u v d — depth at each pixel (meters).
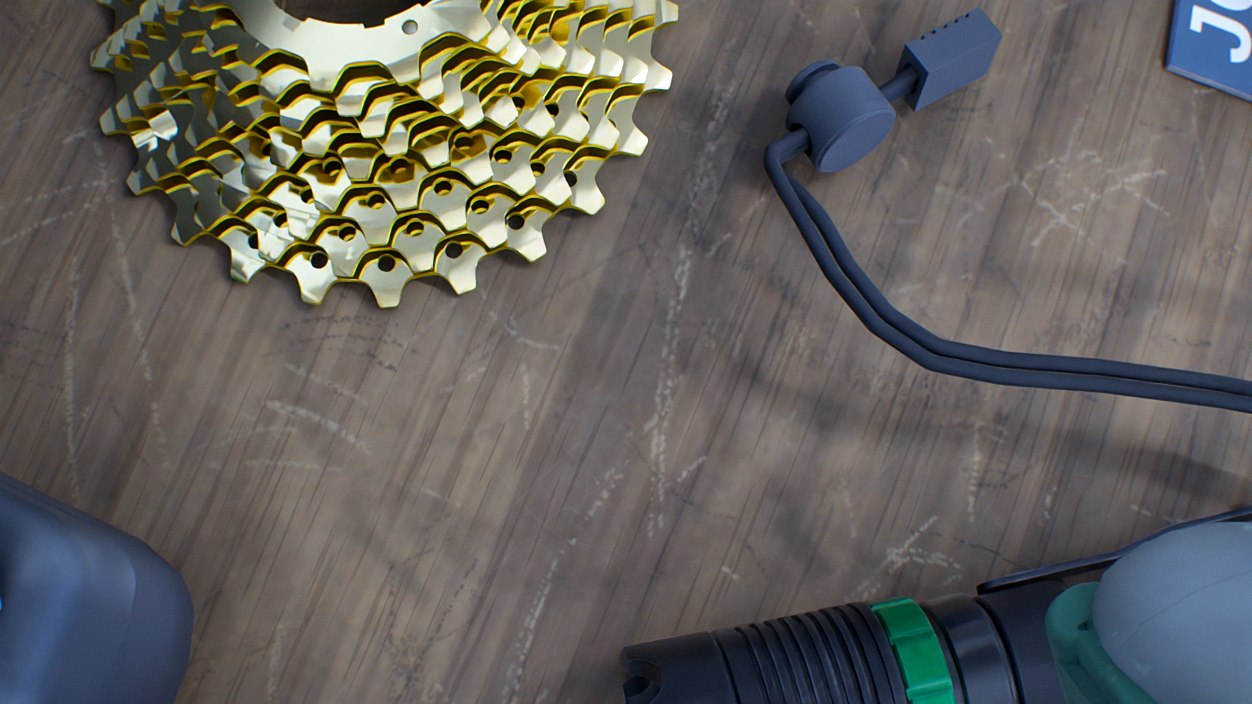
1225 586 0.065
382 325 0.240
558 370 0.240
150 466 0.234
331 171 0.232
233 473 0.234
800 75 0.237
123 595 0.169
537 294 0.242
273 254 0.234
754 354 0.242
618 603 0.233
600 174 0.246
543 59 0.229
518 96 0.233
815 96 0.233
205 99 0.230
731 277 0.244
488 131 0.231
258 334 0.239
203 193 0.235
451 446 0.237
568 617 0.232
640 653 0.206
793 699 0.197
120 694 0.180
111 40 0.240
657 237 0.245
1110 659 0.066
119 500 0.233
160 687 0.199
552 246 0.244
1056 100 0.253
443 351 0.240
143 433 0.235
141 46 0.239
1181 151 0.252
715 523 0.236
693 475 0.238
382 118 0.218
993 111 0.252
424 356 0.239
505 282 0.242
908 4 0.255
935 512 0.238
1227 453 0.242
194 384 0.237
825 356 0.242
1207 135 0.253
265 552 0.232
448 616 0.232
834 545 0.236
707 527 0.236
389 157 0.229
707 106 0.249
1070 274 0.247
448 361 0.239
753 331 0.242
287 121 0.218
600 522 0.235
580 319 0.241
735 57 0.251
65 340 0.237
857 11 0.254
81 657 0.159
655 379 0.240
